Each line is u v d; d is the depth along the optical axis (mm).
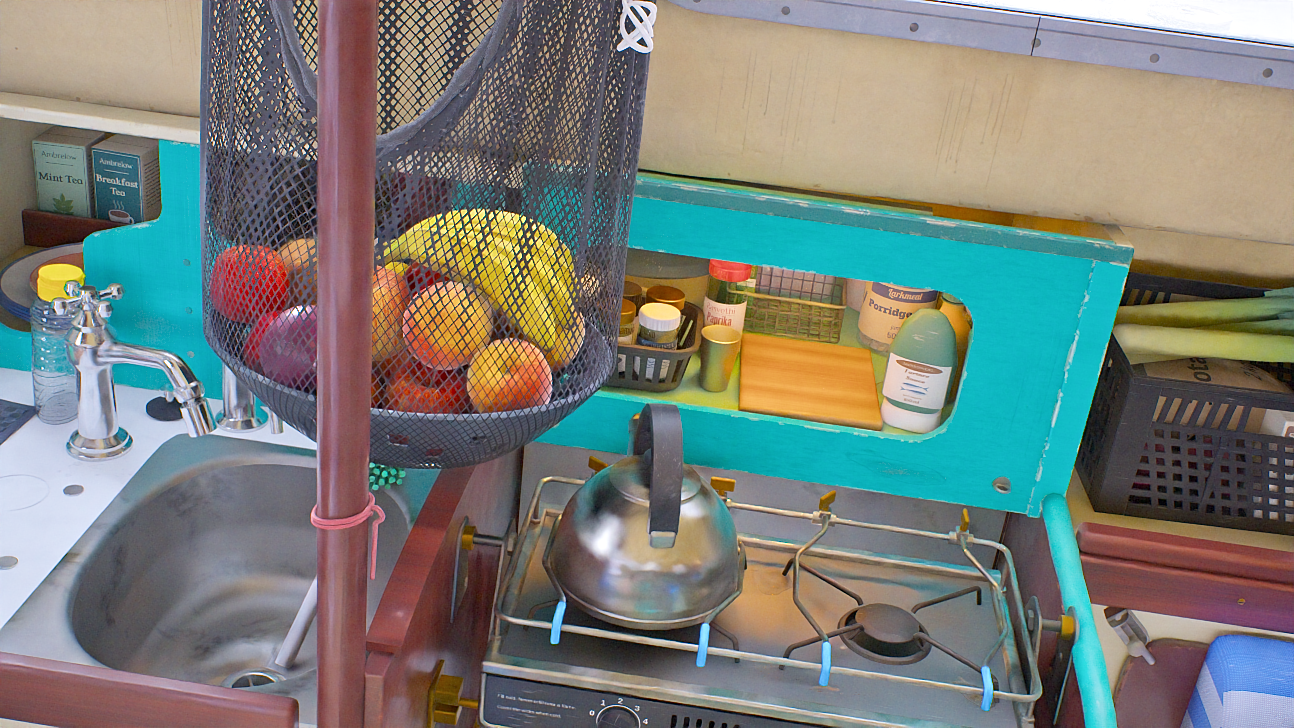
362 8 794
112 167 1688
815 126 1308
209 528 1388
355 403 906
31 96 1388
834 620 1286
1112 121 1270
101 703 1031
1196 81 1241
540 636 1219
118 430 1367
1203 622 1370
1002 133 1289
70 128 1732
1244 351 1547
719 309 1504
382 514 953
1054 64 1248
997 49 1239
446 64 1215
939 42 1242
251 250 1048
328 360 892
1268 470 1466
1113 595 1349
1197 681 1378
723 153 1335
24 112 1358
